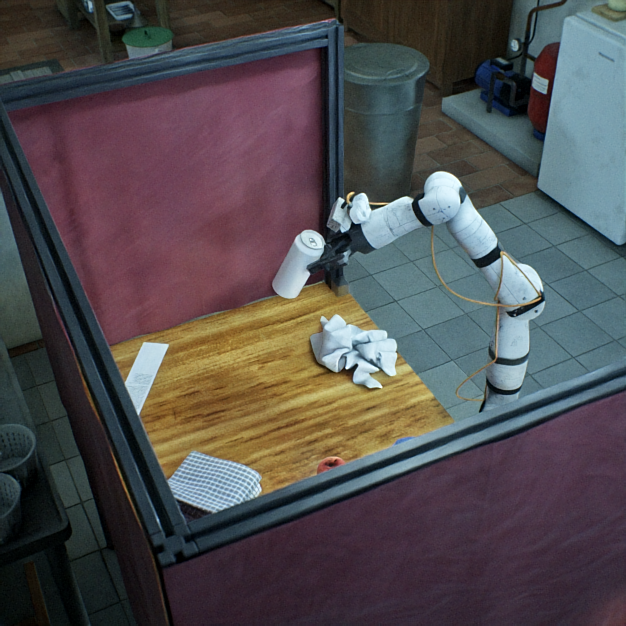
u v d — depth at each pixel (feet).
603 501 3.898
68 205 6.494
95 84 5.924
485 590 3.887
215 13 19.764
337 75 6.668
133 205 6.711
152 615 3.712
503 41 16.053
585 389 3.485
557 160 12.775
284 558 3.093
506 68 14.940
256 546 2.986
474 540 3.601
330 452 6.404
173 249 7.112
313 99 6.860
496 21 15.720
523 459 3.387
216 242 7.255
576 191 12.606
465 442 3.243
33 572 7.529
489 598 3.947
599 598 4.543
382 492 3.118
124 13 18.217
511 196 13.491
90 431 4.096
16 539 5.319
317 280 7.979
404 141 12.694
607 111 11.558
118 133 6.324
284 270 6.257
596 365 10.503
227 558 2.958
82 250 6.757
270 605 3.234
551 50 13.508
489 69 15.143
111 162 6.441
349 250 5.984
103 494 4.567
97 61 17.848
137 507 3.053
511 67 14.979
